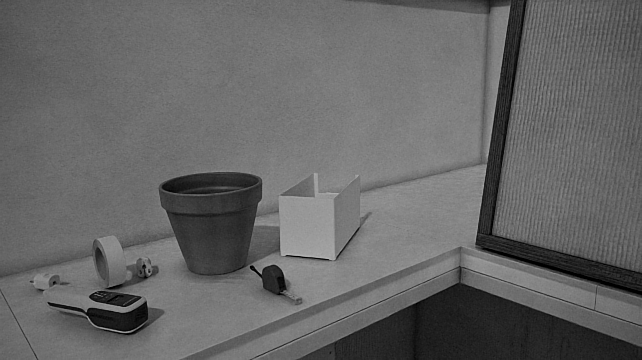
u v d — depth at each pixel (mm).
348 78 1858
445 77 2235
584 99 1146
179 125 1457
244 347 938
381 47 1946
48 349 889
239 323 968
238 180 1328
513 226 1269
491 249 1334
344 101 1862
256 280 1165
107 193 1352
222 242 1163
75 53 1251
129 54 1336
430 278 1296
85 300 955
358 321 1138
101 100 1307
